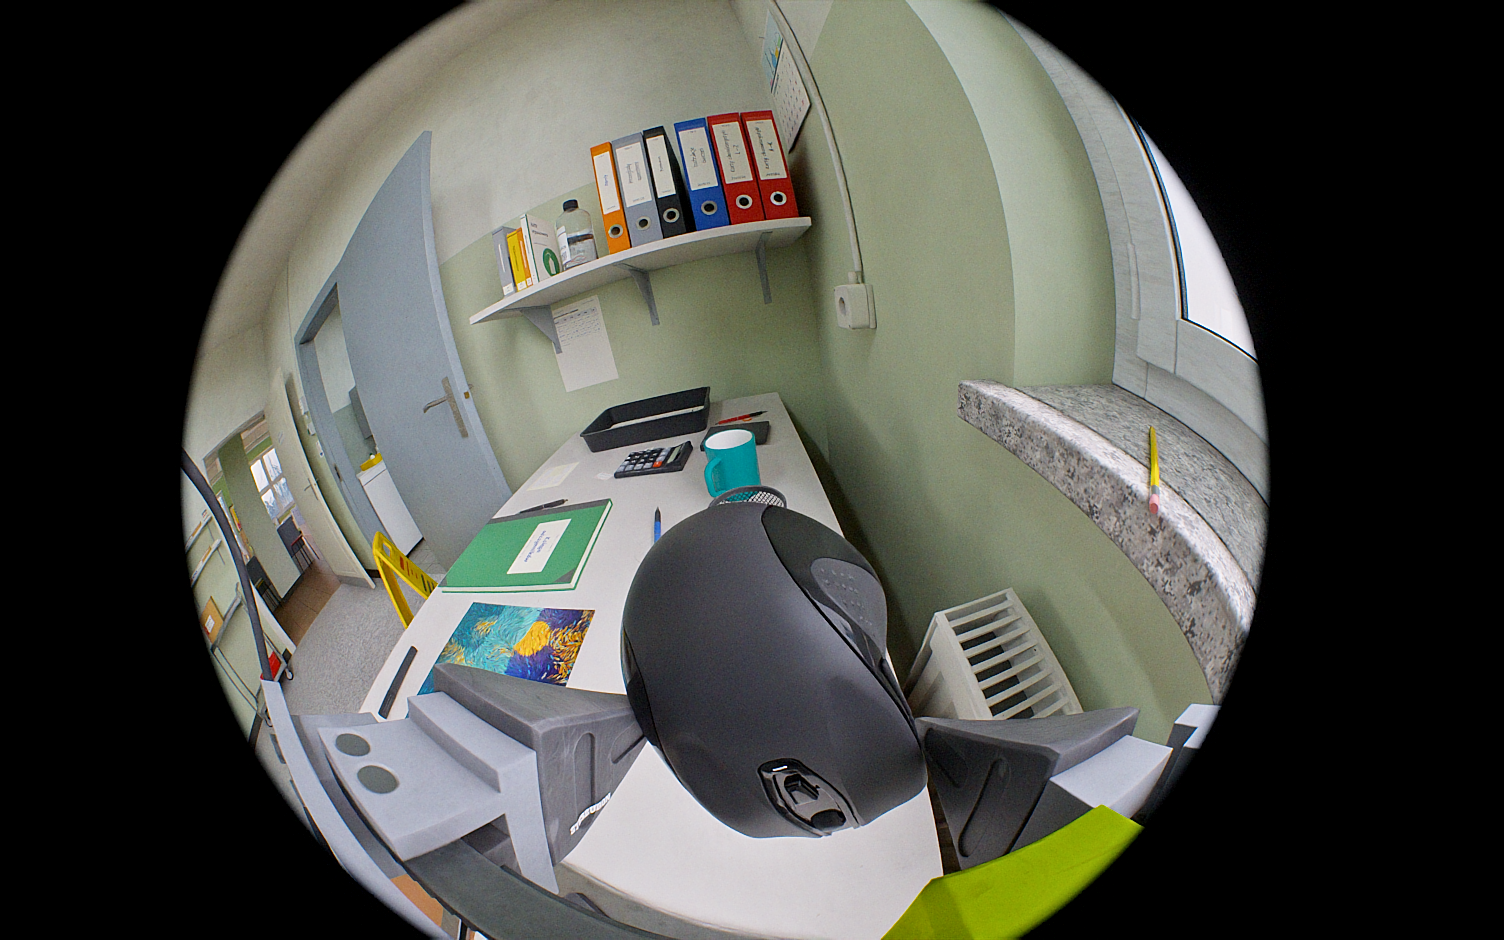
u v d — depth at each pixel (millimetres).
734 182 556
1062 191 120
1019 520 254
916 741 53
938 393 389
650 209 591
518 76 403
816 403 1114
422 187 433
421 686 256
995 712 172
